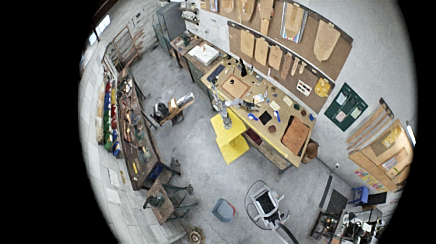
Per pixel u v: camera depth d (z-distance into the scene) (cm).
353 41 81.0
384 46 51.9
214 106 249.9
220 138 167.6
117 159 91.0
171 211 97.3
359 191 162.1
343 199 166.9
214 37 243.9
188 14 259.3
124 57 322.6
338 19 82.4
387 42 46.8
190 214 162.1
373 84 79.8
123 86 197.9
